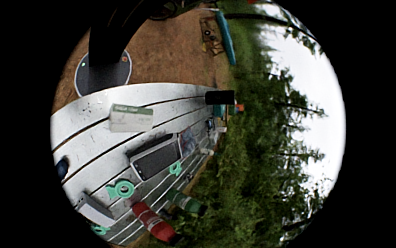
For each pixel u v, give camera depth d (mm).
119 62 322
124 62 360
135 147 200
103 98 104
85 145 66
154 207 236
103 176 98
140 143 215
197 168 581
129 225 94
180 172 404
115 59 267
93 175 70
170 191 314
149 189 233
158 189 272
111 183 114
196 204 257
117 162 146
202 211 226
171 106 316
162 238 74
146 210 155
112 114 82
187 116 417
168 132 318
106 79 285
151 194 237
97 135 100
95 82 212
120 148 158
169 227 120
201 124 562
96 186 67
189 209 237
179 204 260
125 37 140
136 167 160
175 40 960
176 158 271
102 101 103
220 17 1083
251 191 3336
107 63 236
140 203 175
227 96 477
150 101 232
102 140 112
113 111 83
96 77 204
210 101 548
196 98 472
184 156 405
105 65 229
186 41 1198
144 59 675
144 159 179
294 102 5258
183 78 1384
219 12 961
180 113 368
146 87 209
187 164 458
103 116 112
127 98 164
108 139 127
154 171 204
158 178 277
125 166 166
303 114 4740
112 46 137
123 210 111
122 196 126
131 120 114
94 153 88
